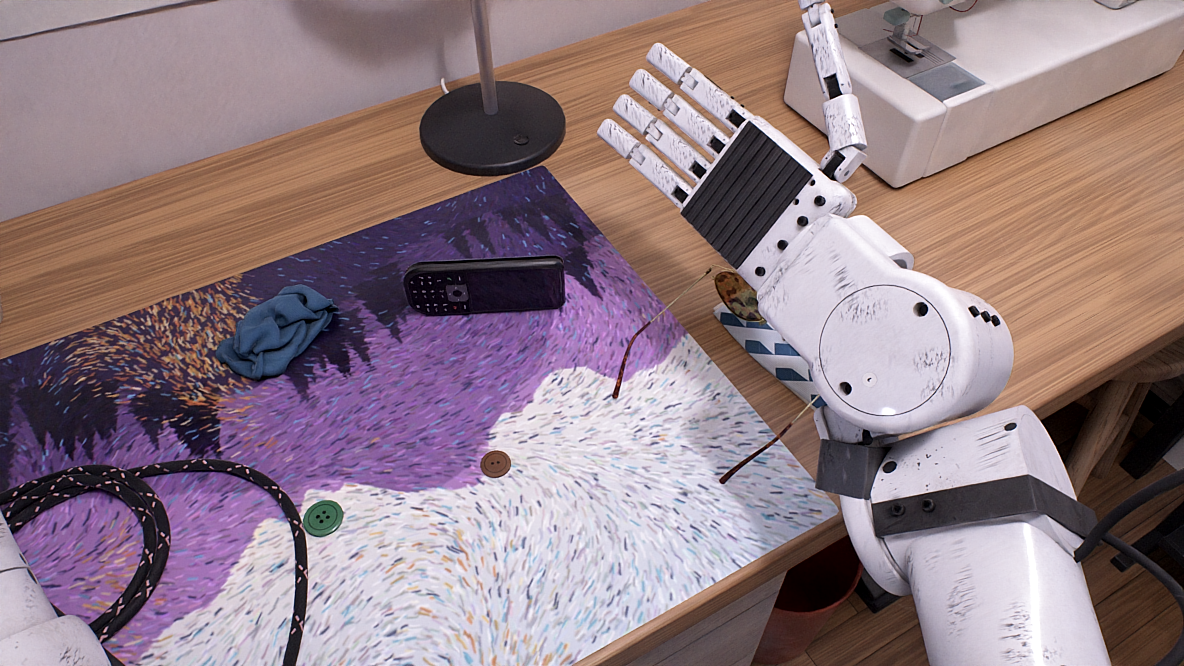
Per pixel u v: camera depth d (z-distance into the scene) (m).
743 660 0.861
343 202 0.781
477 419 0.614
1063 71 0.776
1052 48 0.777
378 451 0.597
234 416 0.620
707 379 0.634
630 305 0.686
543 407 0.620
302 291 0.674
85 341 0.672
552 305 0.678
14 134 0.749
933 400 0.389
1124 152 0.808
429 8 0.868
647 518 0.558
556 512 0.562
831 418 0.444
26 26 0.695
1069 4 0.830
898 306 0.401
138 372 0.649
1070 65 0.775
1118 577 1.302
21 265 0.733
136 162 0.822
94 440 0.608
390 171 0.810
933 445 0.418
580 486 0.575
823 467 0.441
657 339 0.661
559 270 0.648
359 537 0.553
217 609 0.522
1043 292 0.688
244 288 0.708
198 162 0.826
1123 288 0.689
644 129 0.556
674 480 0.577
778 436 0.560
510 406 0.621
